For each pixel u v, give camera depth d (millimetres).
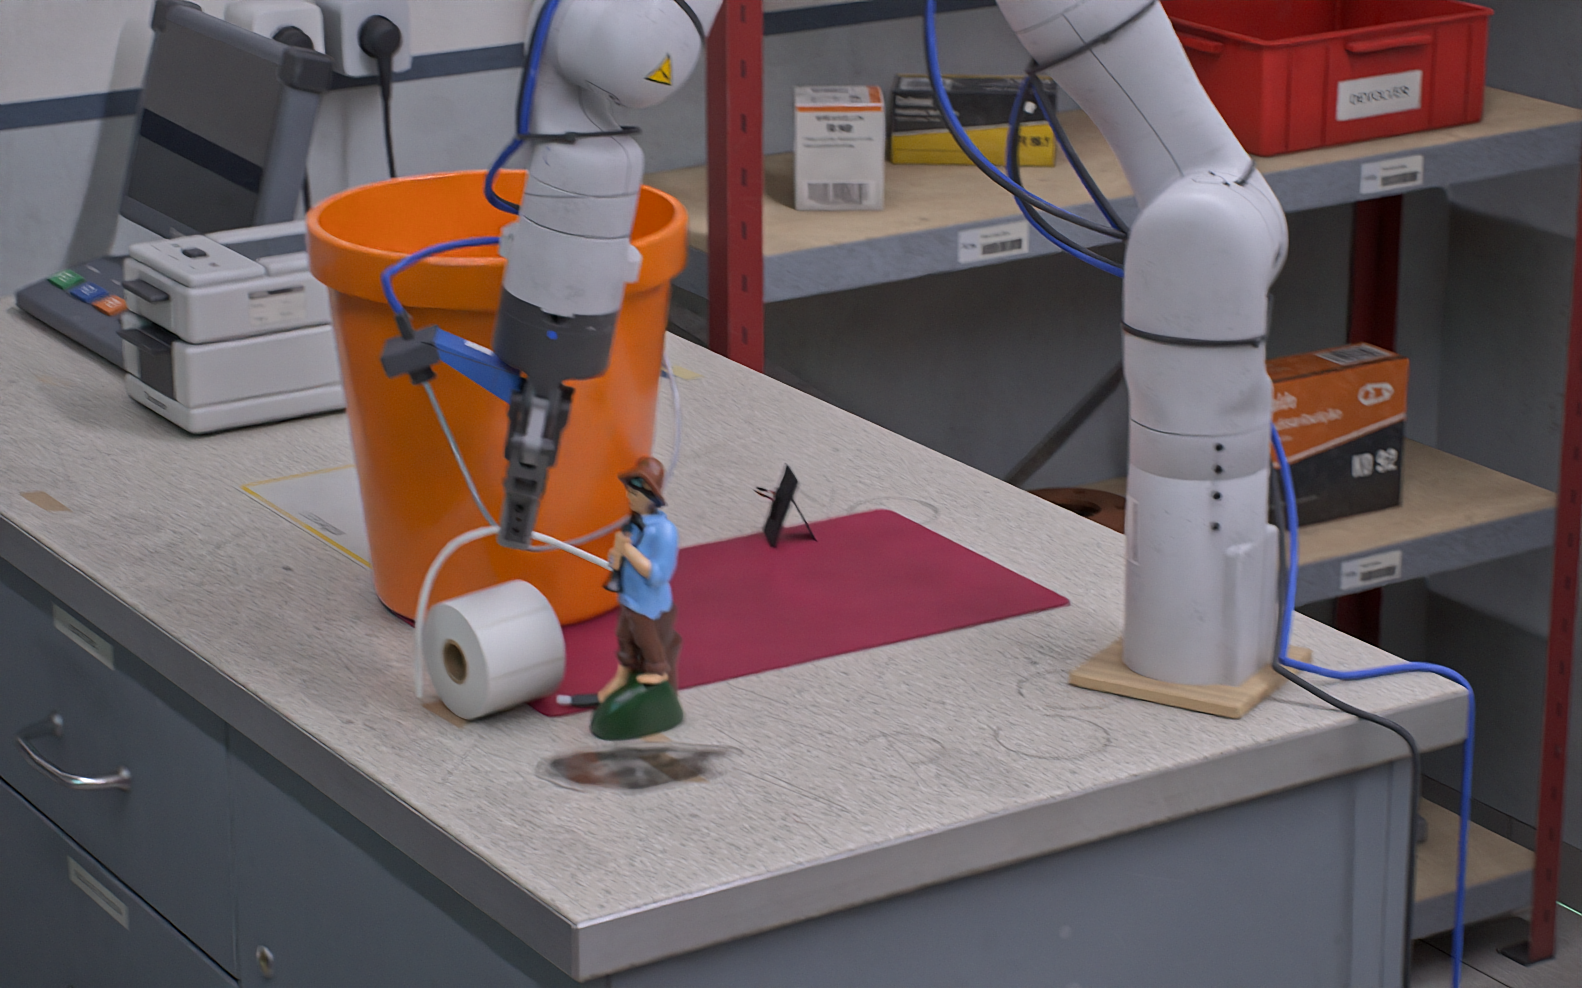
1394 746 2466
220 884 2627
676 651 2409
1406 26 3857
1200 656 2458
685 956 2212
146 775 2712
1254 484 2436
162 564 2725
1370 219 4313
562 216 2304
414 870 2348
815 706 2456
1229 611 2448
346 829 2426
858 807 2297
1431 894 4170
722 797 2312
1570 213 4221
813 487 2893
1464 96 3933
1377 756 2460
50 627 2828
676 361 3222
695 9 2281
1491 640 4454
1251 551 2446
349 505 2851
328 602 2647
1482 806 4520
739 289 3436
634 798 2310
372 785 2346
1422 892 4175
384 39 3476
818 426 3043
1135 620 2477
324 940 2487
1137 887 2398
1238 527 2437
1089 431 4179
